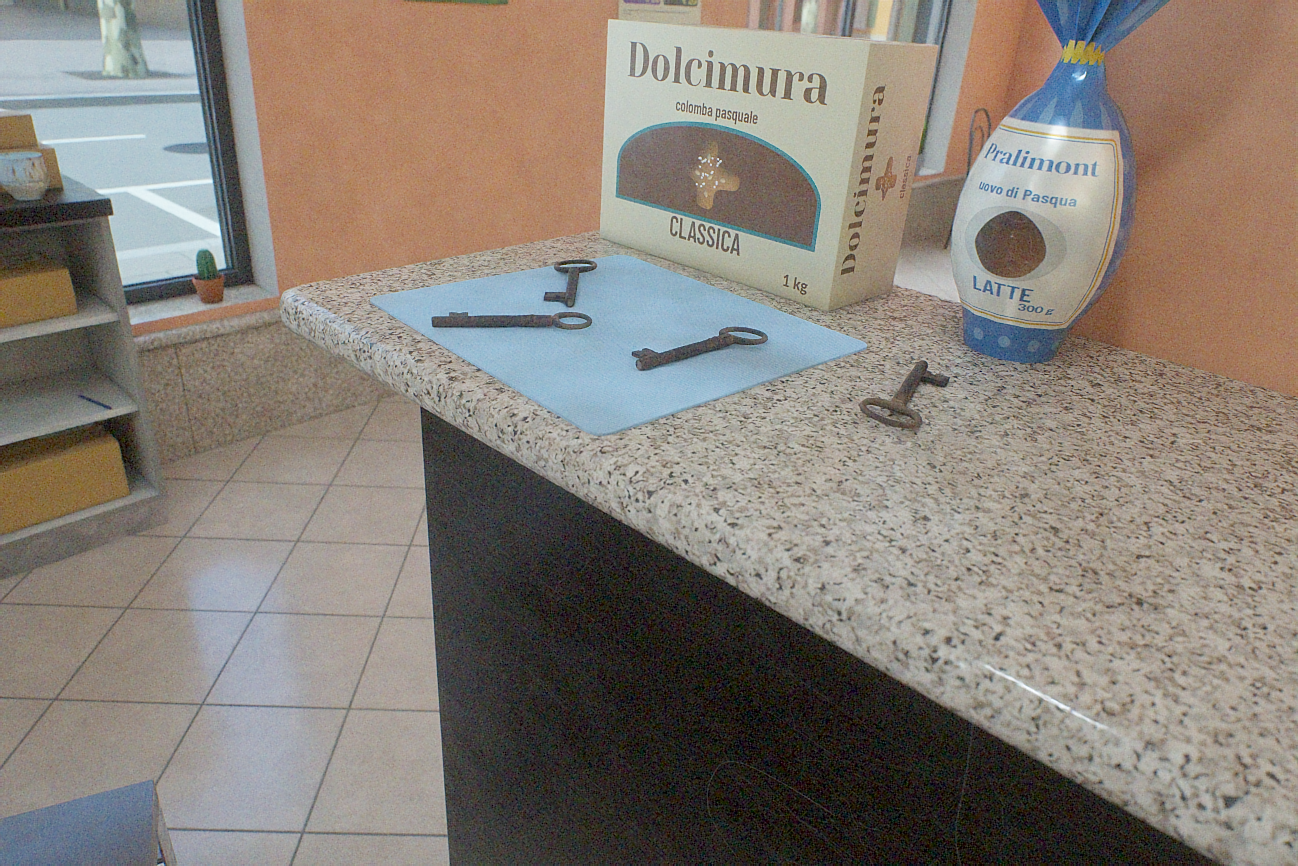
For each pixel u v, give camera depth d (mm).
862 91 745
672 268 937
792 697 634
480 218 3212
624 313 786
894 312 846
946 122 5784
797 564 455
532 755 938
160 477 2257
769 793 684
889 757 586
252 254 2792
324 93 2622
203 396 2655
